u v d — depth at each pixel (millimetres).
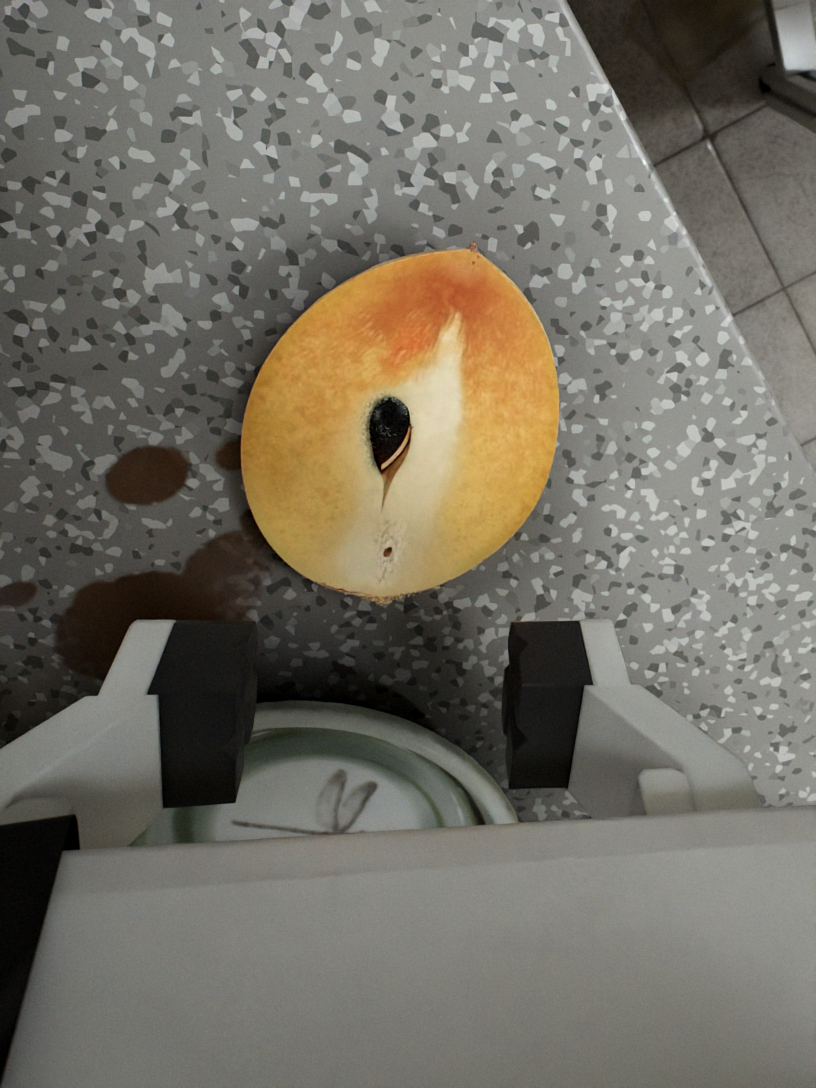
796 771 254
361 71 174
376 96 176
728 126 1079
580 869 91
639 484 215
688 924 87
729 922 88
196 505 203
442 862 89
